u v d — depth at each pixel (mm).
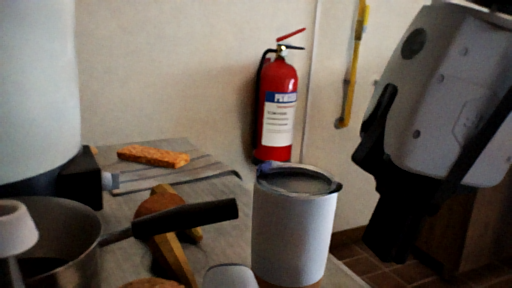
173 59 1673
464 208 1967
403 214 337
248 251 583
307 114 2012
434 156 305
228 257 568
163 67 1665
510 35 292
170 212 473
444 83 289
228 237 610
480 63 291
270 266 480
